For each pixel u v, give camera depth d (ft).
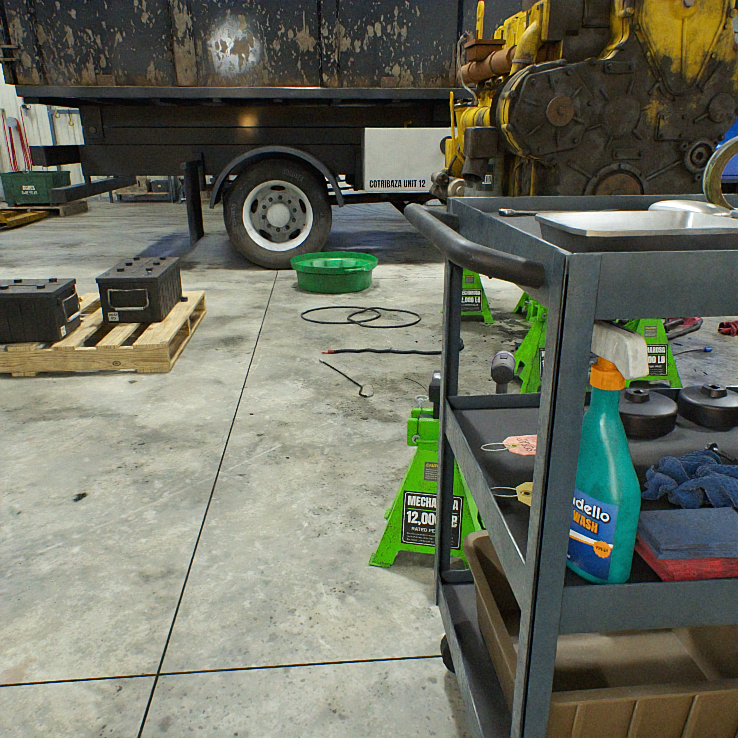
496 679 3.340
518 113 7.286
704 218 2.183
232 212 15.693
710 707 2.782
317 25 14.528
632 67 7.282
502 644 2.901
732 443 3.241
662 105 7.511
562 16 7.466
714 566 2.239
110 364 9.200
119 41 14.327
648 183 7.798
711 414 3.414
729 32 7.329
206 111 17.063
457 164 11.370
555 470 1.933
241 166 17.587
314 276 13.758
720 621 2.197
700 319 11.550
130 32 14.285
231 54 14.584
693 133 7.660
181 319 10.359
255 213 16.330
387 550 5.105
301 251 16.147
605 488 2.104
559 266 1.764
